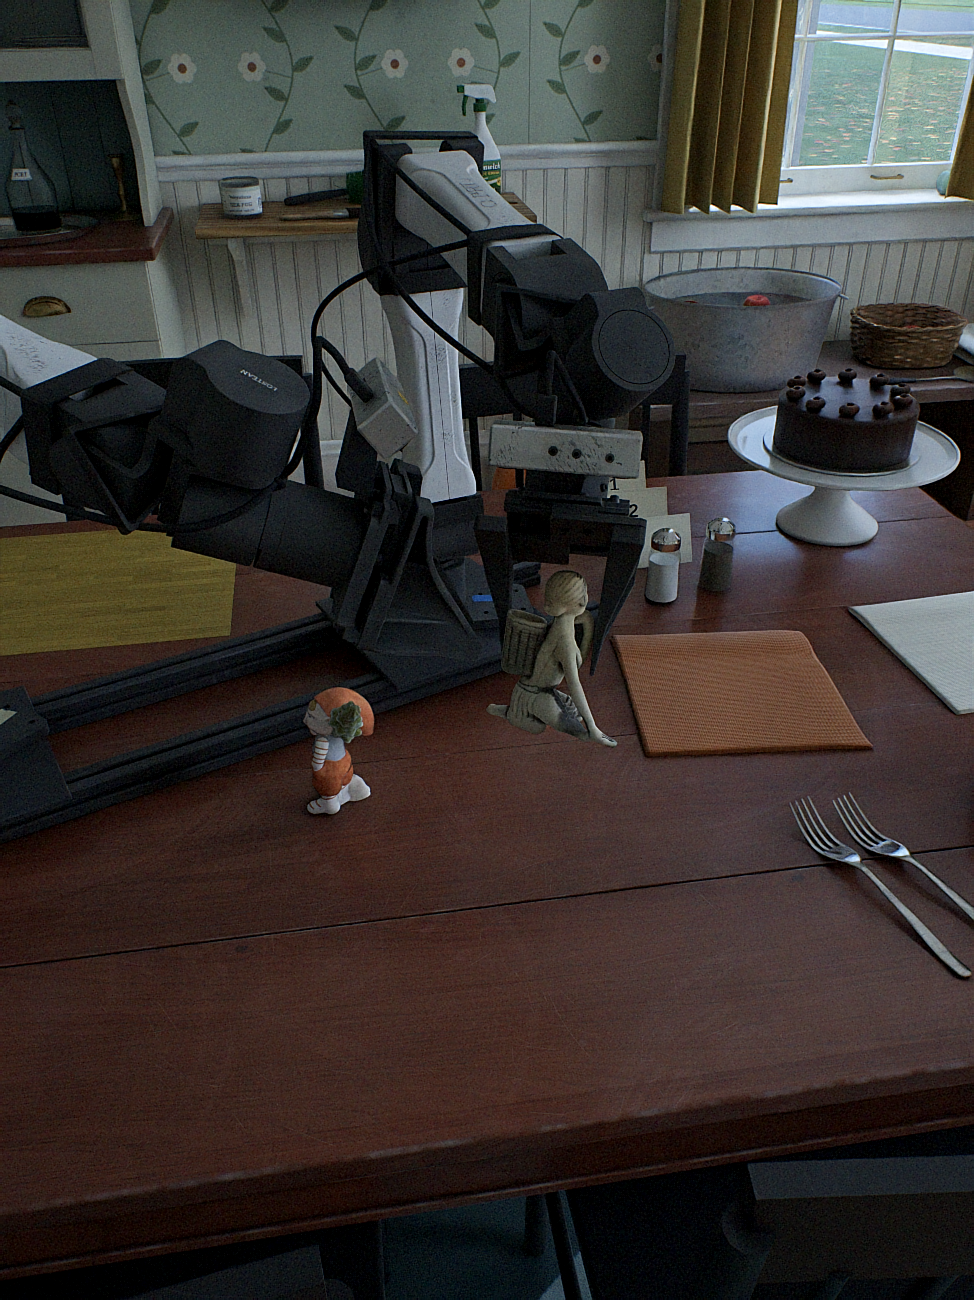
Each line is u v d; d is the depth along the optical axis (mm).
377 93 2695
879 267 3143
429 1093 696
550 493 676
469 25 2647
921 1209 505
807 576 1279
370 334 3012
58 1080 706
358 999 760
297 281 2904
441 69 2689
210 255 2834
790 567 1299
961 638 1151
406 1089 698
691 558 1312
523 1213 1386
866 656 1130
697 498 1469
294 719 998
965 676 1090
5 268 2334
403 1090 698
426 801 940
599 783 958
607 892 849
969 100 2862
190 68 2602
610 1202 930
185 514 603
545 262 727
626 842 893
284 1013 750
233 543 618
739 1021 741
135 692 1052
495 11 2640
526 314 713
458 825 913
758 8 2665
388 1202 775
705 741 1002
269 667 1122
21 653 1148
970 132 2918
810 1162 511
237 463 579
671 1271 880
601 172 2878
